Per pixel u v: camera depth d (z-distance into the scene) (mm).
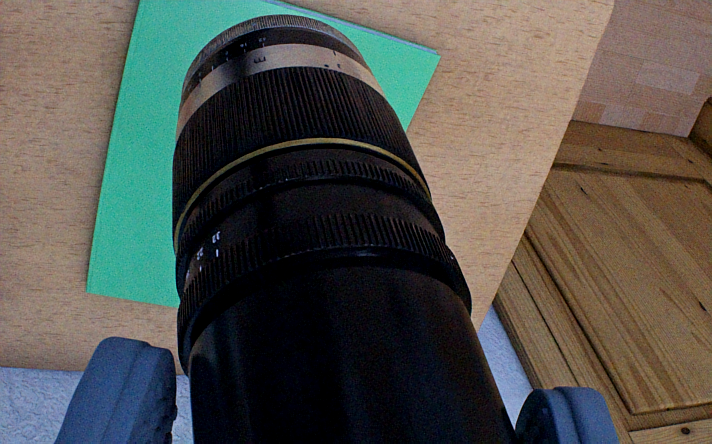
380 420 68
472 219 443
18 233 382
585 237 1012
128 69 321
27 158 351
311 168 95
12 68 316
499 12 349
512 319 609
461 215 439
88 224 388
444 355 78
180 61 324
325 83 113
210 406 79
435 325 81
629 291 910
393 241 88
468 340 85
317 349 75
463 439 69
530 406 92
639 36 1328
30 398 443
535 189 437
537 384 549
